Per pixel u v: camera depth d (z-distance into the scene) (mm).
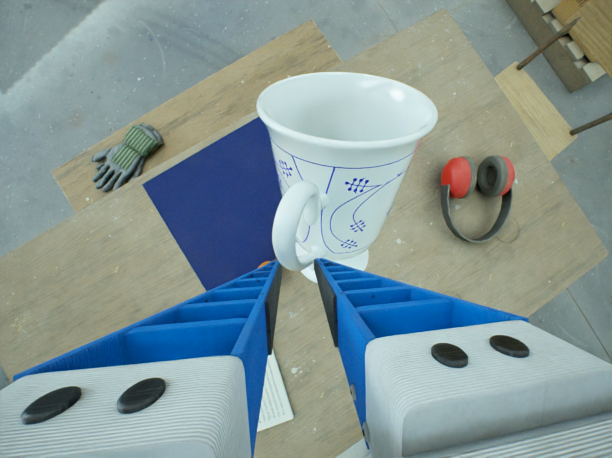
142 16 1270
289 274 484
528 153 535
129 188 479
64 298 456
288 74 815
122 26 1259
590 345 1271
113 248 469
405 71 533
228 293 63
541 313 1269
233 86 801
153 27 1268
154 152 769
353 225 118
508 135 535
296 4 1325
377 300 58
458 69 541
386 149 81
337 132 153
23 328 448
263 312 52
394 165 94
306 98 131
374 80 128
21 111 1195
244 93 801
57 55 1228
